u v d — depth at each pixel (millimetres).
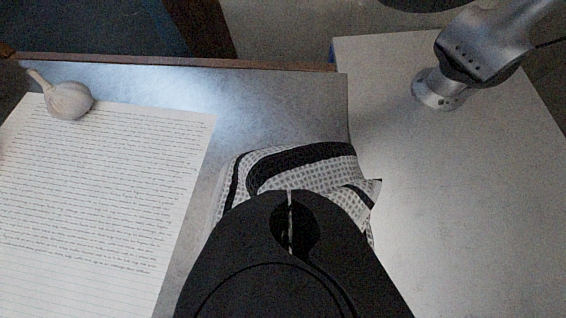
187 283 58
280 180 206
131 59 353
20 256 242
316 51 1406
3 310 222
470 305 281
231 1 1151
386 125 388
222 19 1228
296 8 1152
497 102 396
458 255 304
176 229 245
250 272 62
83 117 312
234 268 63
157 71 340
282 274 61
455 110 393
